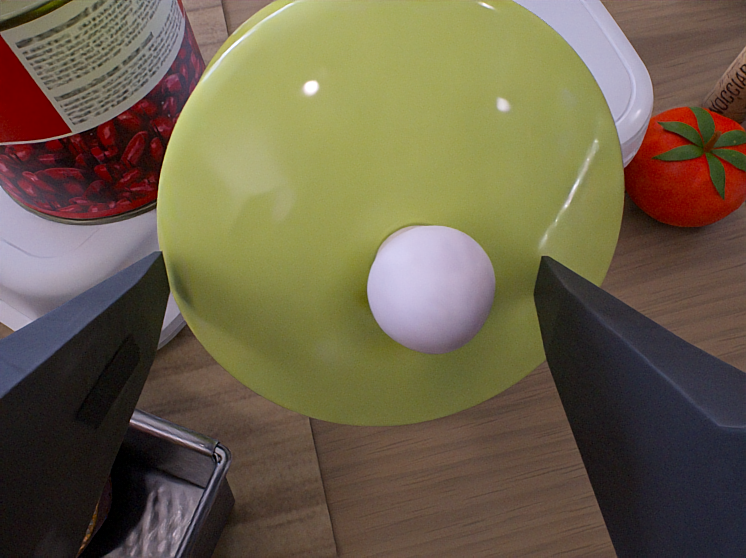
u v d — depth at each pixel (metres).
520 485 0.256
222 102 0.113
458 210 0.118
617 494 0.099
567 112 0.120
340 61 0.110
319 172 0.112
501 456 0.261
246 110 0.112
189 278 0.126
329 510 0.254
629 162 0.264
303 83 0.110
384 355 0.131
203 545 0.211
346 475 0.260
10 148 0.186
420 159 0.113
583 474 0.257
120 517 0.252
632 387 0.092
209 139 0.115
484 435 0.265
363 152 0.112
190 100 0.116
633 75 0.256
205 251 0.122
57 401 0.089
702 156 0.272
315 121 0.111
